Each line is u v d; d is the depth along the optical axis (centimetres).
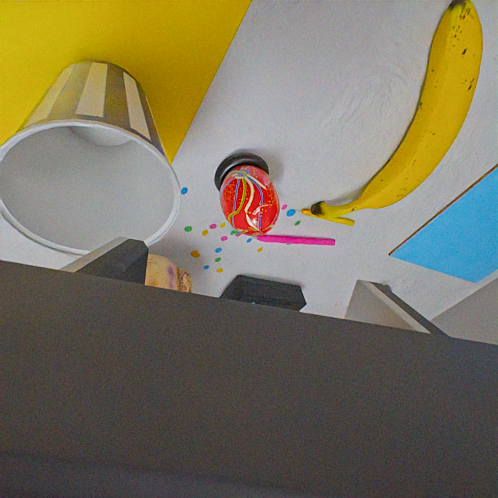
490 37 24.0
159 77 20.9
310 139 27.2
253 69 22.2
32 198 17.2
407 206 36.1
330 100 25.0
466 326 102.3
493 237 43.9
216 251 34.8
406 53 23.5
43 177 18.3
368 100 25.7
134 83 19.4
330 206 32.1
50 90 16.4
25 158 16.9
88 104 14.5
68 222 18.5
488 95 27.7
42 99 15.9
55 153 19.7
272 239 34.3
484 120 29.5
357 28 21.6
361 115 26.5
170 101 22.1
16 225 15.9
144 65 20.2
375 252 41.3
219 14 19.1
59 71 19.5
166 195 18.2
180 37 19.5
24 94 20.0
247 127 25.2
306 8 20.2
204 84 21.8
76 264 7.1
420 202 36.1
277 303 38.7
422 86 25.7
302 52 22.0
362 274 44.6
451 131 25.3
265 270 39.2
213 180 28.2
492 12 22.7
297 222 34.2
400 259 43.0
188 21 19.0
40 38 18.2
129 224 19.4
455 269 48.3
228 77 22.2
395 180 29.2
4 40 17.9
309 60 22.5
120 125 14.0
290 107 24.7
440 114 24.5
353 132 27.6
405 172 28.5
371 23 21.6
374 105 26.1
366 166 30.6
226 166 26.1
